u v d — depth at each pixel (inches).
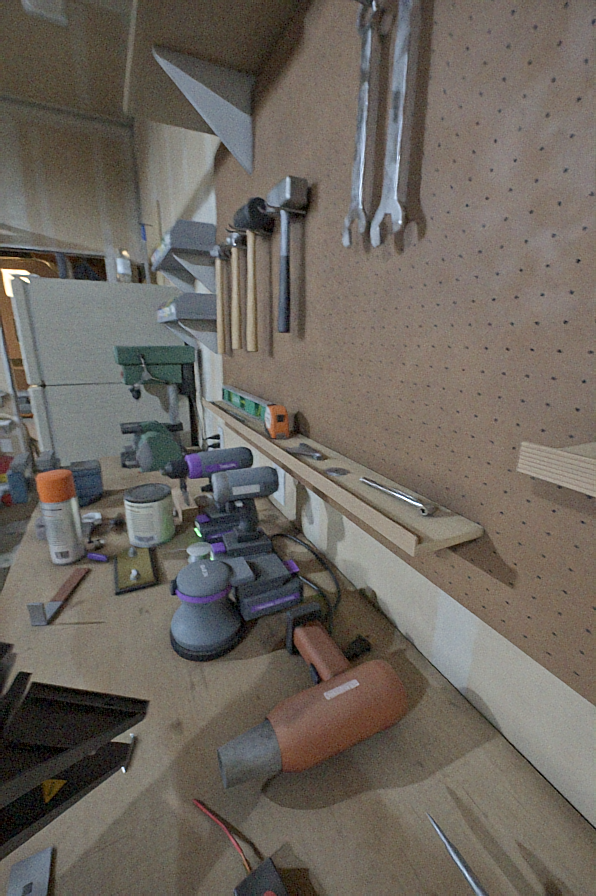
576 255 12.70
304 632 21.96
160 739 18.19
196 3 27.03
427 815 15.37
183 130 62.33
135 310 69.56
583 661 13.99
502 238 14.94
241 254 41.82
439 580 20.17
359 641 23.46
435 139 17.23
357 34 21.08
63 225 118.55
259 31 29.47
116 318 68.58
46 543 35.17
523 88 13.61
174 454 56.85
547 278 13.61
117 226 124.66
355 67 21.54
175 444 56.52
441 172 17.14
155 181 93.28
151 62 32.91
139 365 64.78
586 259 12.46
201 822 15.10
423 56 17.31
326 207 25.78
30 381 65.48
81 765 9.10
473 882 12.31
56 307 64.31
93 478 43.42
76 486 42.86
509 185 14.45
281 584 24.68
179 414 78.00
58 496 30.20
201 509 42.29
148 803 15.70
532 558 15.32
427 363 19.19
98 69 93.91
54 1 40.43
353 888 13.32
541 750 16.86
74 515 31.49
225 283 48.32
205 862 13.95
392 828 14.96
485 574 17.47
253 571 24.92
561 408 13.68
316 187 26.62
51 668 22.01
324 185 25.69
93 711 8.98
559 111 12.67
